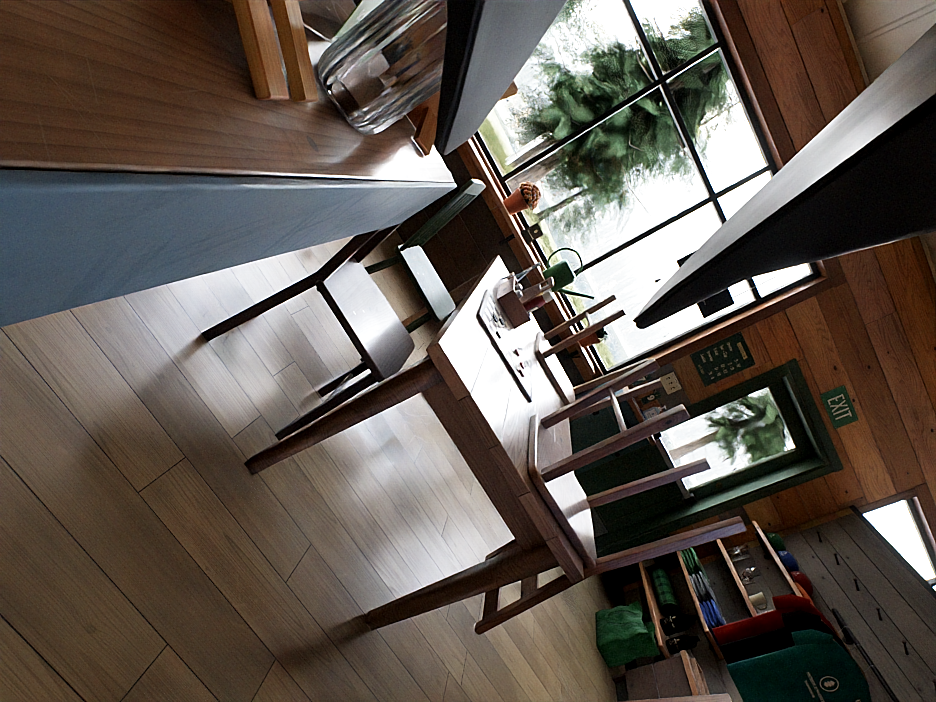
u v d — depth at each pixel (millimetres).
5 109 128
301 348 2177
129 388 1373
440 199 4003
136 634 1116
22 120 131
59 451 1148
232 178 207
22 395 1133
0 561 968
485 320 1854
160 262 243
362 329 1678
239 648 1312
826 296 3865
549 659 2955
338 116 372
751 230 89
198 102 210
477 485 3194
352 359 2523
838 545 4106
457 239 4087
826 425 4188
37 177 127
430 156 635
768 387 4309
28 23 147
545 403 2199
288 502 1698
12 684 905
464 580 1638
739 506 4518
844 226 79
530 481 1479
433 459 2812
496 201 3723
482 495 3191
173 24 221
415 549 2243
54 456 1134
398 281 3627
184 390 1532
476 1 92
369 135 424
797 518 4491
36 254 159
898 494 4291
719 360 4123
